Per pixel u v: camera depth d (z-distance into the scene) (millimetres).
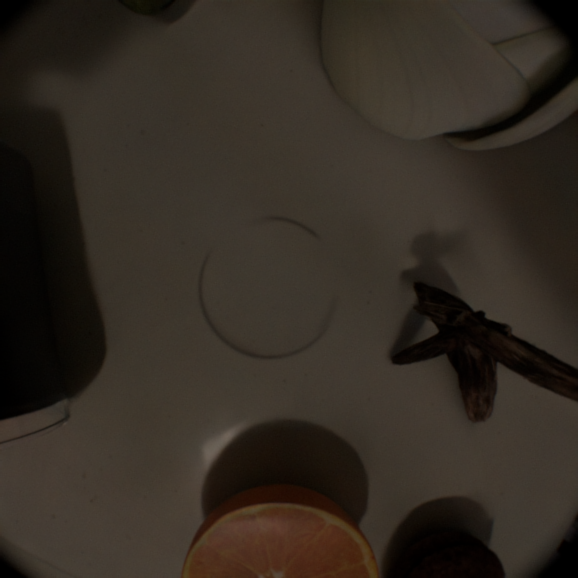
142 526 138
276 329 141
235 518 109
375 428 143
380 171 144
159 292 139
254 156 141
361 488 142
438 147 145
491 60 78
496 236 146
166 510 139
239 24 141
